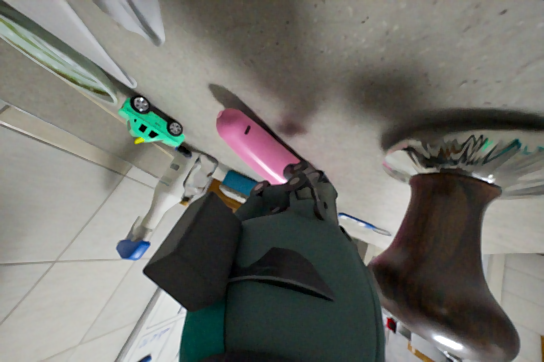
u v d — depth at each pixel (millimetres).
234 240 76
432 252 100
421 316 90
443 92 98
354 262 73
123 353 734
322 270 69
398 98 107
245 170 358
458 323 86
